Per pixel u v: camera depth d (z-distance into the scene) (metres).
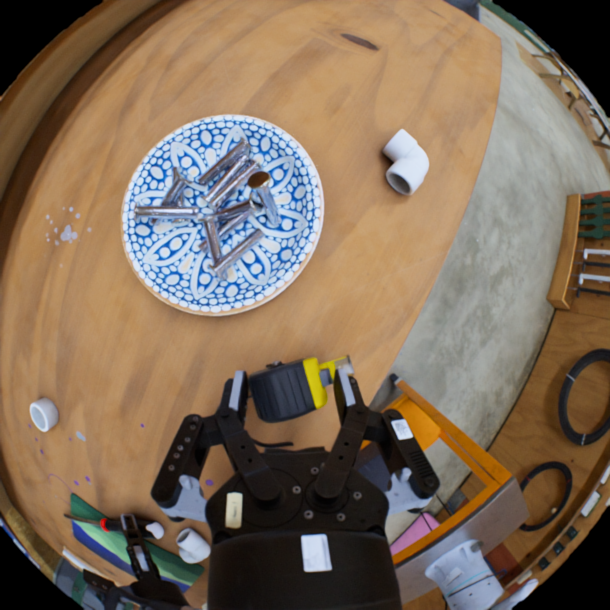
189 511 0.105
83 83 0.239
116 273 0.276
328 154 0.273
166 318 0.283
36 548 0.326
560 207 1.199
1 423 0.286
